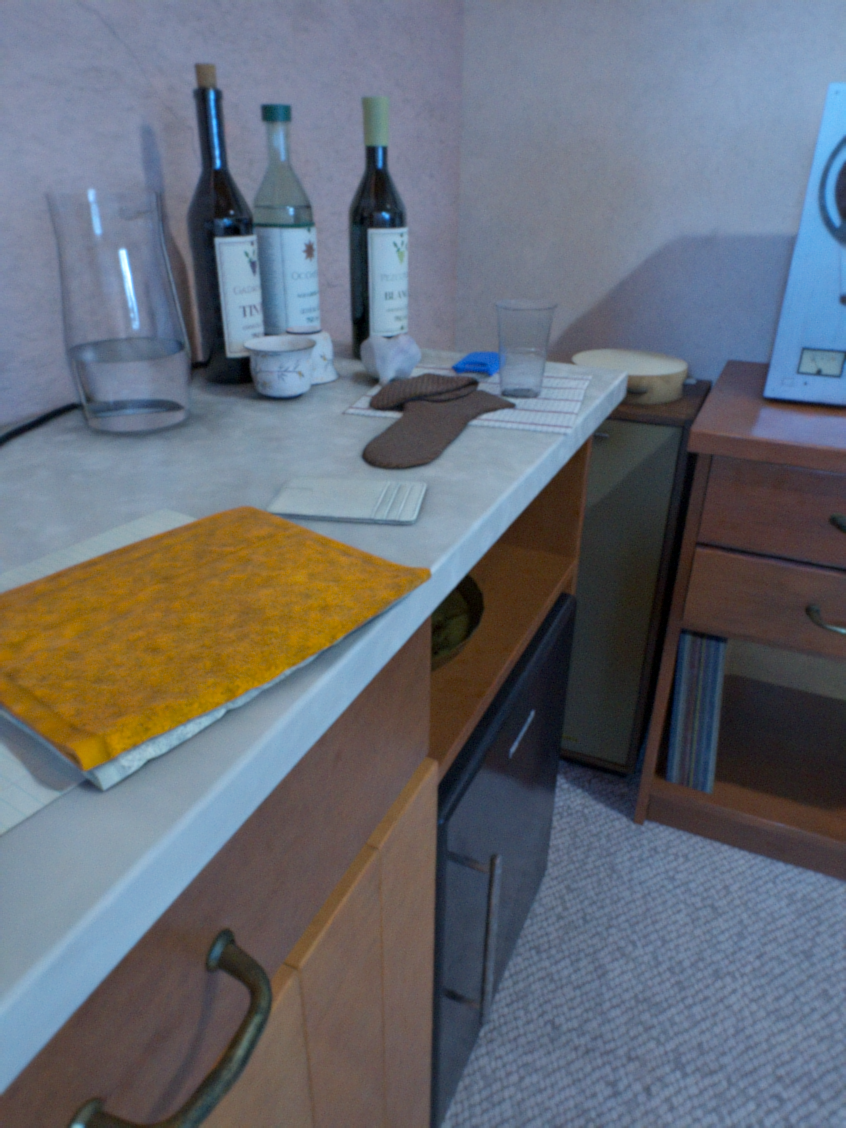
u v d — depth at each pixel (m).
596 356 1.413
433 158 1.529
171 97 0.911
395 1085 0.750
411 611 0.512
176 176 0.942
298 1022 0.511
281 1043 0.494
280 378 0.866
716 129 1.433
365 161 1.312
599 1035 1.159
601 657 1.503
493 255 1.691
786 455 1.102
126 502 0.628
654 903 1.364
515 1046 1.144
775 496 1.142
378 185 1.365
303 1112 0.551
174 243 0.961
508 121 1.570
